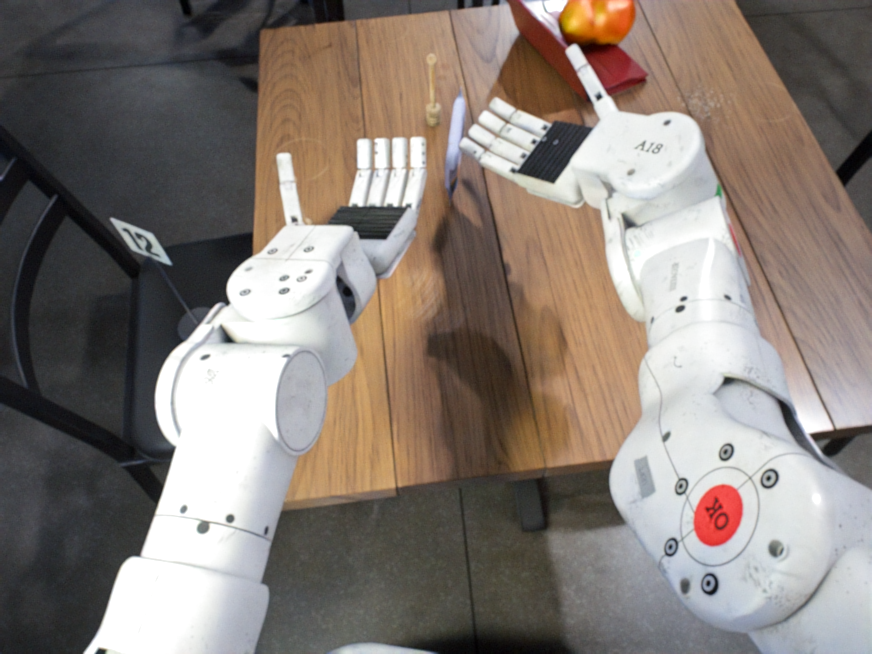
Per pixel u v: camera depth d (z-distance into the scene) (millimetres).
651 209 559
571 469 677
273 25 2251
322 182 871
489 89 954
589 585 1301
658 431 374
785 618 267
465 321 754
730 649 1235
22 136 2008
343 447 681
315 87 968
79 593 1320
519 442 678
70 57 2197
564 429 684
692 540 309
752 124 903
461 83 963
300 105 949
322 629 1274
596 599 1287
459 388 711
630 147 565
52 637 1279
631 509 359
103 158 1948
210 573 379
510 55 992
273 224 836
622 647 1242
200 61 2164
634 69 943
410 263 798
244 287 489
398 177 665
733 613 274
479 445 677
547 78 963
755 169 860
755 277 774
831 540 264
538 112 927
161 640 359
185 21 2279
